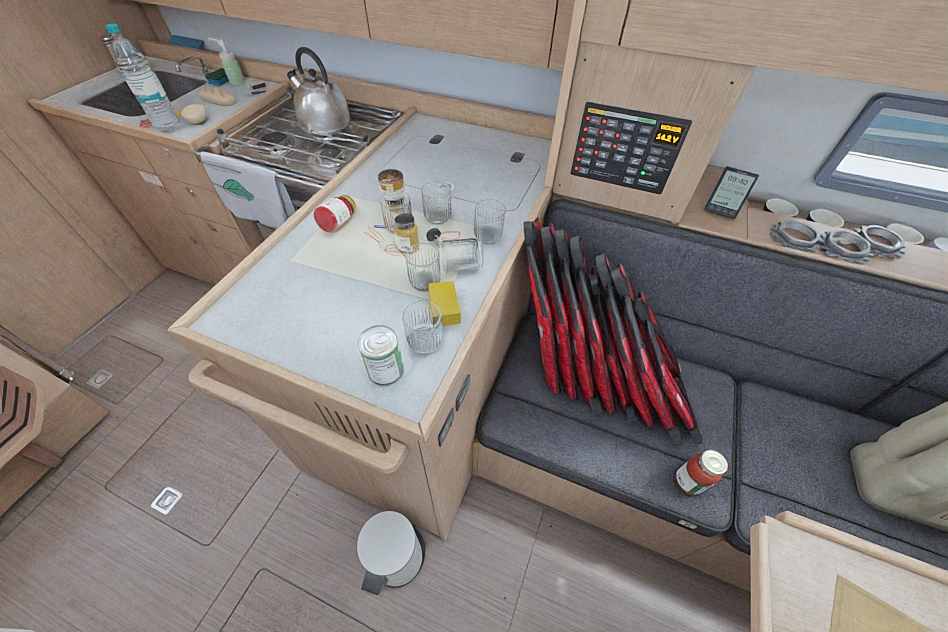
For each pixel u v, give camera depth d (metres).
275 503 1.552
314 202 1.191
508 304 1.170
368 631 1.314
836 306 1.108
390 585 1.371
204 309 0.952
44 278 1.818
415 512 1.311
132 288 2.174
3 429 1.415
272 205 1.425
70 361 1.943
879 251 1.129
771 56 0.833
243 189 1.445
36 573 1.412
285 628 1.319
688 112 0.976
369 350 0.766
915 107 1.085
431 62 1.515
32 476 1.567
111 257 2.034
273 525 1.505
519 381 1.353
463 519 1.518
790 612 0.757
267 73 1.712
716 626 1.323
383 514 1.272
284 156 1.400
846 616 0.752
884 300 1.051
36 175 1.680
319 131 1.477
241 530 1.495
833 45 0.787
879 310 1.071
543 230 0.965
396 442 0.835
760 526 0.832
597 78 1.000
